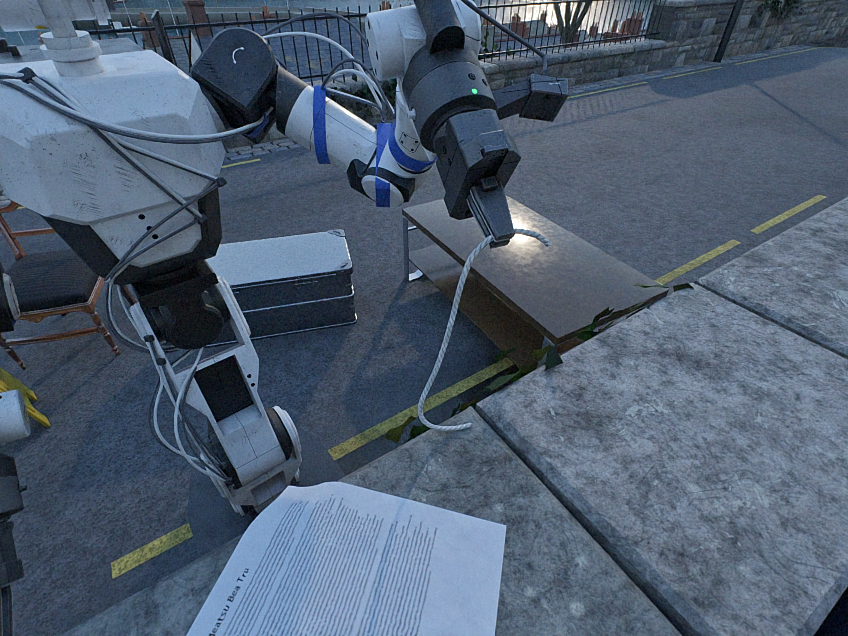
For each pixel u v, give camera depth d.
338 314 2.215
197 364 0.832
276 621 0.437
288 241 2.255
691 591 0.457
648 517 0.518
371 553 0.487
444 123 0.439
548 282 1.785
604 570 0.473
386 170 0.689
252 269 2.050
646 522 0.513
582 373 0.699
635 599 0.451
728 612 0.442
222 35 0.638
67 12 0.508
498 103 0.461
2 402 0.544
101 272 0.668
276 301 2.076
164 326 0.800
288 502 0.546
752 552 0.486
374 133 0.719
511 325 2.007
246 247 2.210
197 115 0.606
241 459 0.918
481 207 0.424
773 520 0.514
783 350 0.740
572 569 0.474
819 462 0.573
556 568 0.475
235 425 0.910
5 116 0.492
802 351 0.738
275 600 0.451
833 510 0.523
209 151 0.637
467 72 0.428
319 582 0.464
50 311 1.866
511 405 0.649
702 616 0.440
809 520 0.514
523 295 1.717
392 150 0.657
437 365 0.517
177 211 0.631
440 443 0.597
